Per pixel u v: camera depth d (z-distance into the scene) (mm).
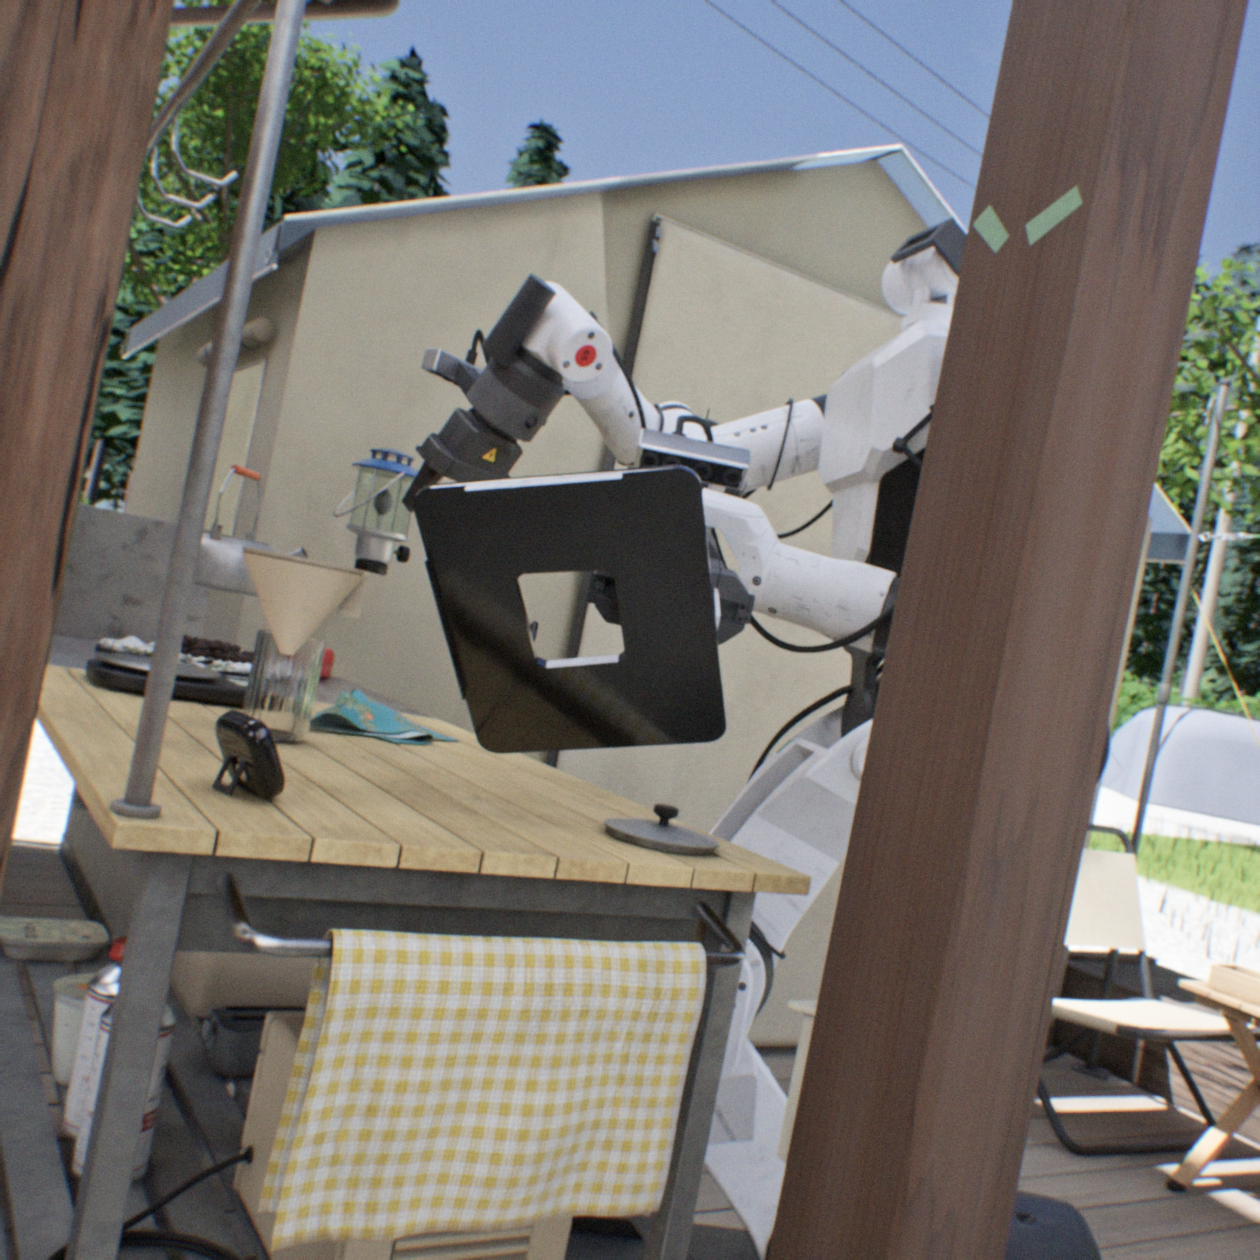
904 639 887
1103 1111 2950
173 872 767
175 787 855
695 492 763
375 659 2291
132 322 39017
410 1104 770
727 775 2722
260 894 803
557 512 777
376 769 1121
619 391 1387
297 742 1197
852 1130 852
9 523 524
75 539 1835
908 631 885
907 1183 809
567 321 1287
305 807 875
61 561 537
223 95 16536
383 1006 758
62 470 533
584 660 858
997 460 840
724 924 962
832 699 1406
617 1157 865
